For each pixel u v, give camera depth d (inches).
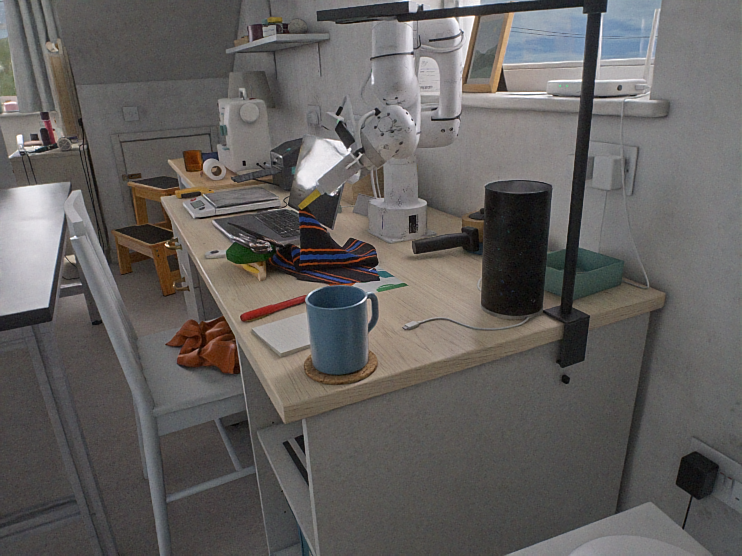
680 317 35.77
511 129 47.27
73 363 90.39
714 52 30.35
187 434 70.84
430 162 60.43
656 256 36.55
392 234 49.22
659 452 39.44
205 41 125.18
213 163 80.31
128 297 117.74
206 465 64.93
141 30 116.38
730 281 32.19
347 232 52.58
